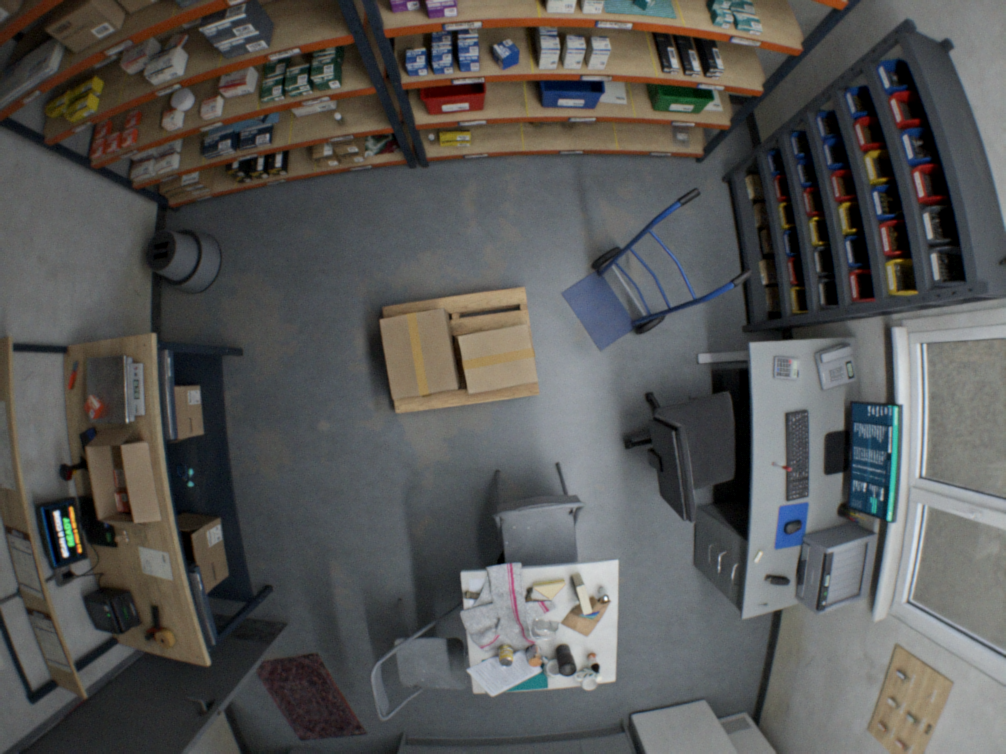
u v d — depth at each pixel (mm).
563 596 1872
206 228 2612
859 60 1194
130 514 1670
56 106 1271
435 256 2612
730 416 2149
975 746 736
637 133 2482
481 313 2612
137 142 1712
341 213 2612
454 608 2453
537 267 2612
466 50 1582
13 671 994
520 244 2612
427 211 2612
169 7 992
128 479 1549
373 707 2612
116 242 2135
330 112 2092
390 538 2612
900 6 1056
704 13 1342
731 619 2612
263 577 2612
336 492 2612
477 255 2612
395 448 2612
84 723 1196
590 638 1872
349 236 2612
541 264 2612
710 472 2149
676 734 2272
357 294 2612
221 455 2412
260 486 2612
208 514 2412
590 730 2596
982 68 799
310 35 1342
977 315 1117
